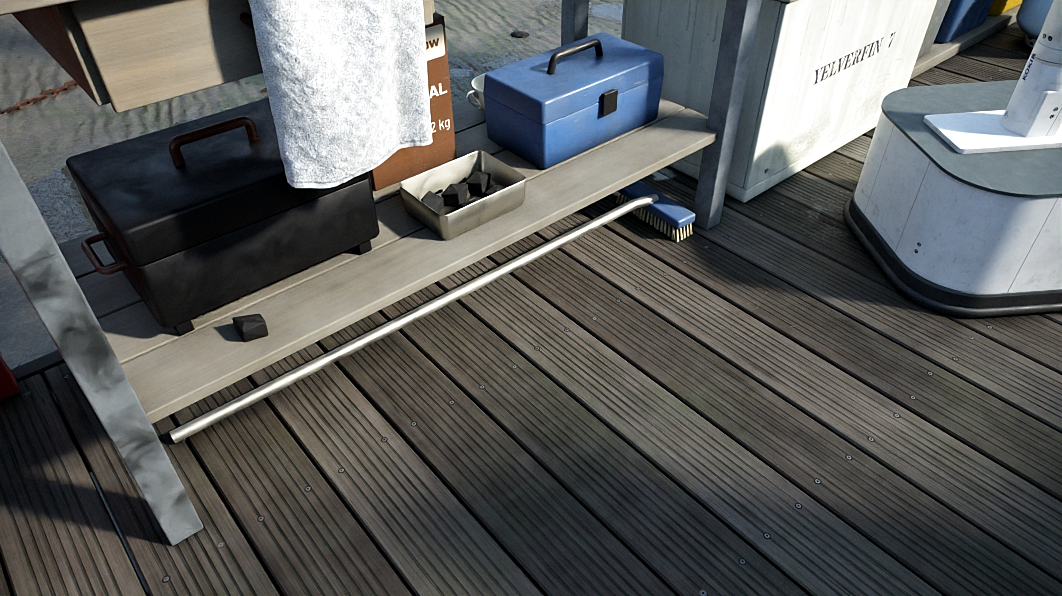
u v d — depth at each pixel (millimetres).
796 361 1463
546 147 1502
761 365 1456
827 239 1775
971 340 1502
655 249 1754
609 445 1309
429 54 1407
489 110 1587
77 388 1437
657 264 1710
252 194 1107
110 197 1078
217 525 1199
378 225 1300
